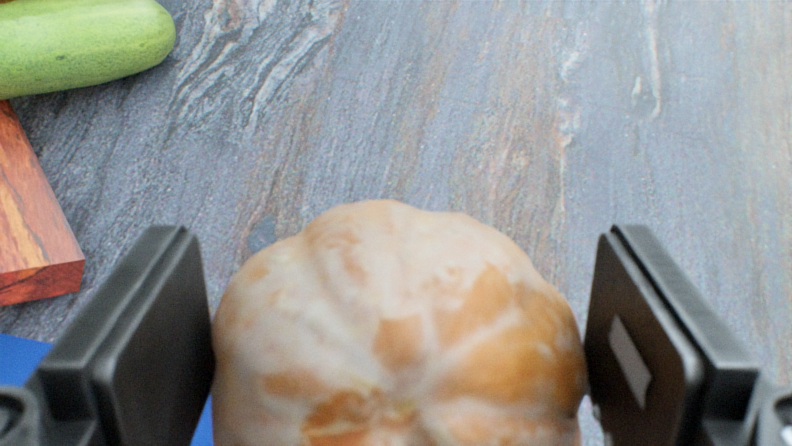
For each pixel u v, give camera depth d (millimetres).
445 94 346
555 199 310
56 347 77
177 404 99
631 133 328
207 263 300
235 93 351
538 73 351
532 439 96
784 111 331
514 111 338
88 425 77
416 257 99
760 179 312
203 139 336
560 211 307
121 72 337
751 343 271
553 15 372
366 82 352
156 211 315
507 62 355
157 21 339
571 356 107
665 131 328
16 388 74
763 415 70
